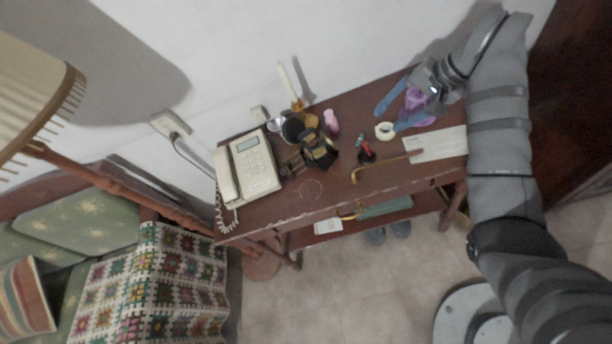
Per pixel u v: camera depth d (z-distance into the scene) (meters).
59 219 0.967
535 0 0.765
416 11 0.722
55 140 0.860
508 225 0.331
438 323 1.007
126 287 1.105
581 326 0.191
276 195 0.753
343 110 0.847
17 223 0.983
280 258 1.095
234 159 0.800
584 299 0.208
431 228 1.233
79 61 0.669
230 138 0.967
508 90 0.364
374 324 1.109
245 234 0.719
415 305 1.097
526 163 0.354
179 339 0.931
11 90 0.391
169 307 0.911
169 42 0.668
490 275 0.302
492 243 0.329
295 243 1.205
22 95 0.400
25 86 0.407
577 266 0.246
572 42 0.756
